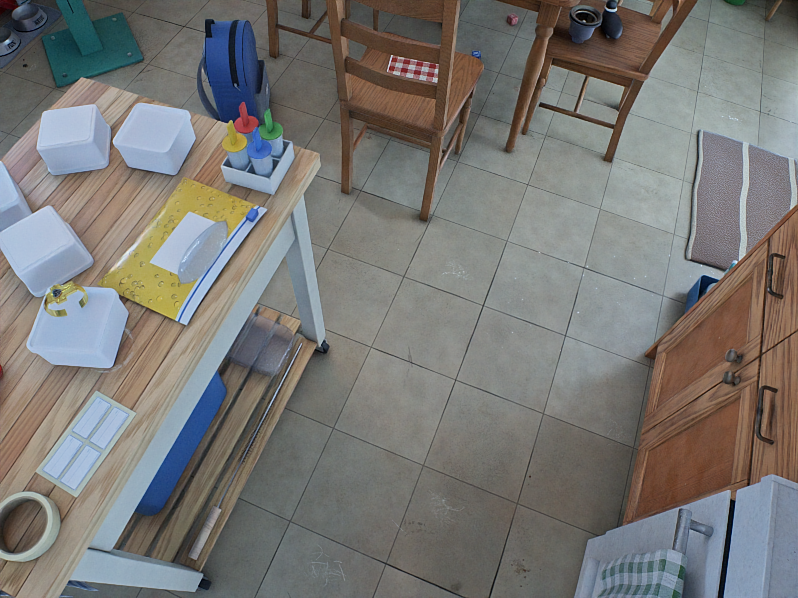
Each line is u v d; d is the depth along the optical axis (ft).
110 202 3.519
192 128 3.698
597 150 7.915
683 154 7.954
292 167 3.707
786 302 3.709
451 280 6.785
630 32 6.911
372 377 6.153
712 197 7.550
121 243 3.375
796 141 8.204
